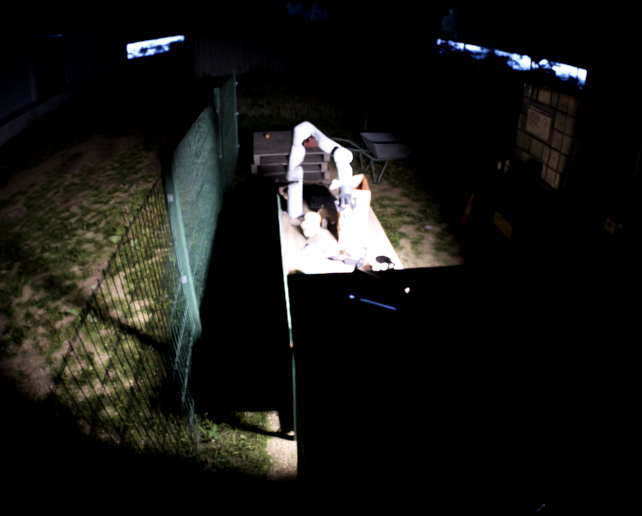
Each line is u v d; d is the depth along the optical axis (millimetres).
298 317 980
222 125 4131
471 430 685
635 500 438
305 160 5119
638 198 3046
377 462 642
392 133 5715
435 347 889
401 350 884
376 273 1142
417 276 1130
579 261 3536
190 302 2269
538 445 629
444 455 643
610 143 2940
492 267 1174
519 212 3573
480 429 685
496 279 1119
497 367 823
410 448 663
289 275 1129
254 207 4515
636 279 3104
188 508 1590
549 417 683
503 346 880
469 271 1154
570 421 663
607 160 3050
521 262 3596
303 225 2413
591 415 663
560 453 600
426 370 830
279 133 5814
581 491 510
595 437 610
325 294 1058
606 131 2864
